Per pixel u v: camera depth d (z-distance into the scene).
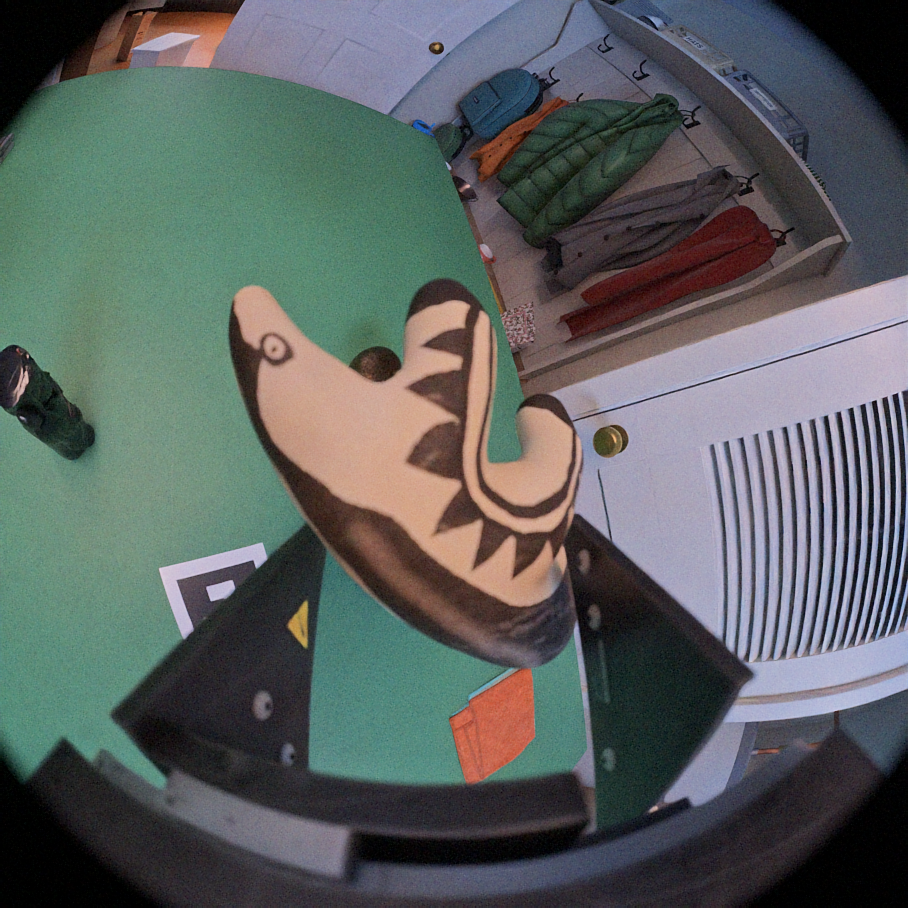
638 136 0.620
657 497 0.497
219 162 0.244
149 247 0.194
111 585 0.145
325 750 0.216
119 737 0.095
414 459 0.063
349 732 0.238
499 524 0.073
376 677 0.277
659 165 0.750
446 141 1.188
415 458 0.063
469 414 0.068
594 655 0.067
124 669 0.129
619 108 0.626
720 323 0.777
